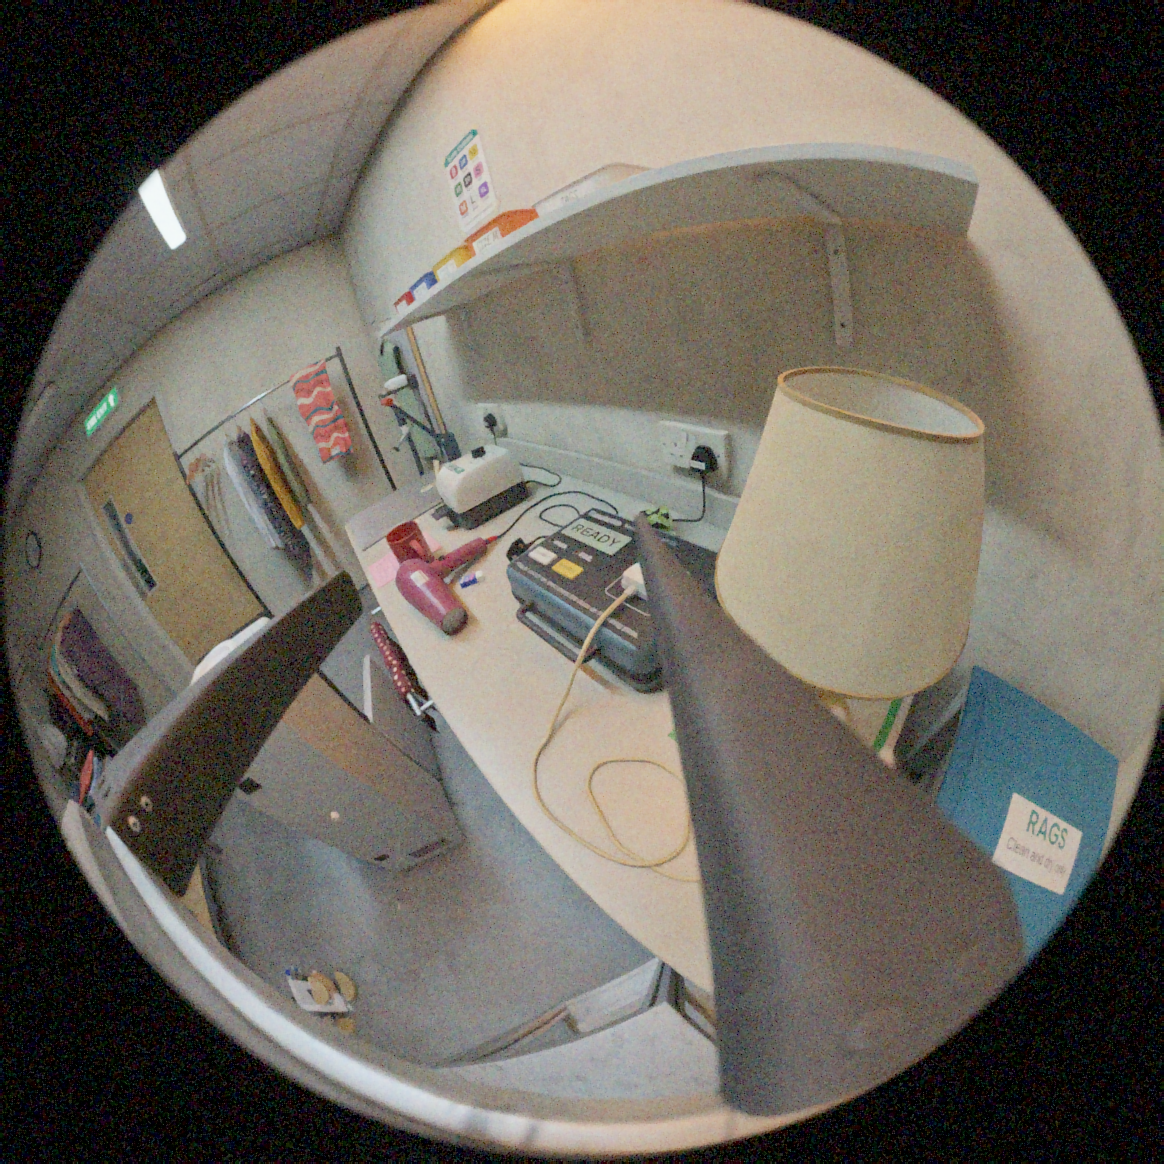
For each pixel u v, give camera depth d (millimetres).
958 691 430
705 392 582
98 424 594
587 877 305
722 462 619
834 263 283
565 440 974
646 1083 99
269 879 859
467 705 508
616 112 275
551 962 716
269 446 1596
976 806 216
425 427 1074
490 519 921
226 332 1162
